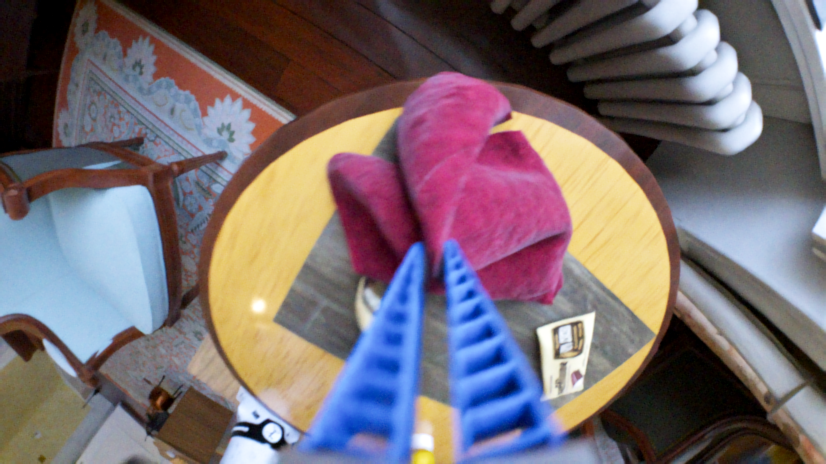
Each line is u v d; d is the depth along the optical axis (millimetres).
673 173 644
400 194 165
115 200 414
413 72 696
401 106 195
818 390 168
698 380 588
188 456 1041
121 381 1600
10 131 523
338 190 212
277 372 317
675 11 215
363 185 170
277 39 648
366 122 198
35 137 684
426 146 134
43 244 421
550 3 368
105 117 695
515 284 216
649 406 666
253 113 731
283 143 204
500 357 78
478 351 74
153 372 1398
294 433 466
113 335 527
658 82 347
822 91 142
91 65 595
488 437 62
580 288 254
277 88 708
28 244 364
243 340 295
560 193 186
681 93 304
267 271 252
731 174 463
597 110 716
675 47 256
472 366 76
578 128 197
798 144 297
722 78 238
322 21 633
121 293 500
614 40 332
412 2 615
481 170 151
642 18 256
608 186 215
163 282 584
